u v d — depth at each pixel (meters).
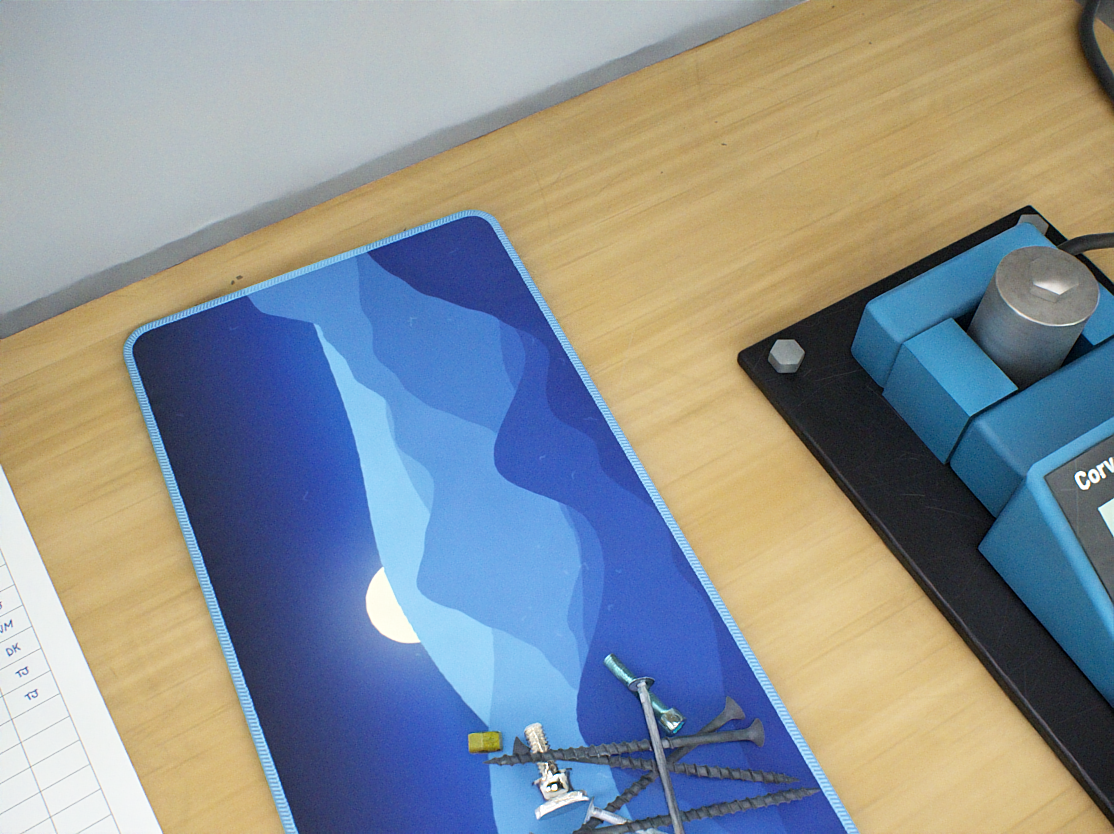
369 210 0.565
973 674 0.440
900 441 0.485
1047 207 0.563
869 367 0.496
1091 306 0.437
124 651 0.447
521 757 0.400
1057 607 0.424
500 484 0.480
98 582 0.462
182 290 0.540
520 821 0.409
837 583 0.460
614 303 0.534
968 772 0.420
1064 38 0.627
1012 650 0.436
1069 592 0.414
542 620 0.449
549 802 0.394
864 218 0.560
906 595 0.457
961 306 0.476
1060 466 0.408
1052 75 0.612
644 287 0.539
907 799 0.415
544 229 0.557
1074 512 0.405
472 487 0.479
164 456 0.488
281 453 0.489
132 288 0.541
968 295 0.478
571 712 0.429
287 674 0.438
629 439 0.496
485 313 0.526
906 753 0.424
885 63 0.617
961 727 0.429
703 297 0.535
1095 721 0.421
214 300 0.532
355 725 0.427
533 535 0.468
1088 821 0.410
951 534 0.462
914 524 0.464
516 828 0.408
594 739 0.424
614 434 0.492
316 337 0.520
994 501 0.458
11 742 0.428
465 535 0.468
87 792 0.418
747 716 0.428
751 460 0.490
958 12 0.639
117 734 0.429
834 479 0.481
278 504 0.476
